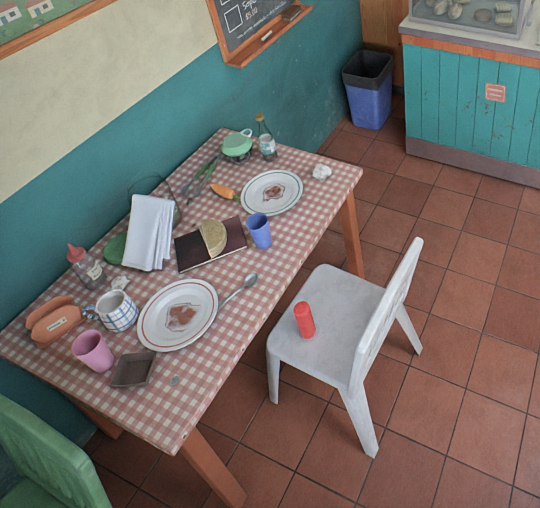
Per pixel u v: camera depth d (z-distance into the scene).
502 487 1.753
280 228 1.745
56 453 1.161
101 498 1.227
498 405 1.962
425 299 2.327
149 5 1.729
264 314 1.501
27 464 1.390
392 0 3.145
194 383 1.340
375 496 1.740
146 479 1.793
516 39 2.396
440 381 2.037
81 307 1.515
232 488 1.631
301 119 2.884
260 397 2.003
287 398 1.998
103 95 1.636
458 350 2.136
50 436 1.177
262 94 2.470
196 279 1.568
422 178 2.941
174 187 1.910
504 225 2.656
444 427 1.905
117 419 1.274
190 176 1.955
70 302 1.488
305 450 1.854
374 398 1.992
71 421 1.801
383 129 3.300
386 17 3.240
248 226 1.636
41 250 1.550
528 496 1.731
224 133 2.157
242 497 1.713
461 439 1.872
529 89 2.477
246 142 1.977
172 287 1.550
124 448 1.871
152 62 1.794
